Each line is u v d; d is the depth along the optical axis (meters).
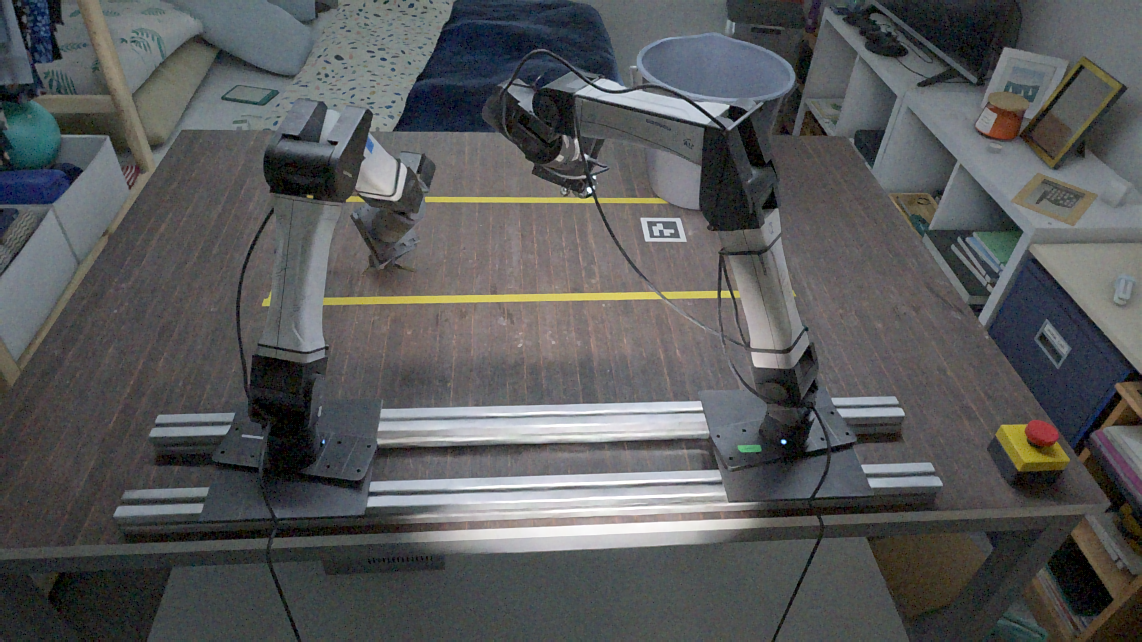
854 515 1.035
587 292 1.364
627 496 0.986
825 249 1.508
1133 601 1.615
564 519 1.001
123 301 1.278
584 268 1.417
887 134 2.547
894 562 1.989
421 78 2.658
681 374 1.219
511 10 3.231
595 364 1.225
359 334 1.248
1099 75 1.999
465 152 1.722
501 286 1.363
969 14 2.361
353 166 0.917
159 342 1.209
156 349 1.197
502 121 1.001
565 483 0.996
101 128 2.206
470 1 3.284
